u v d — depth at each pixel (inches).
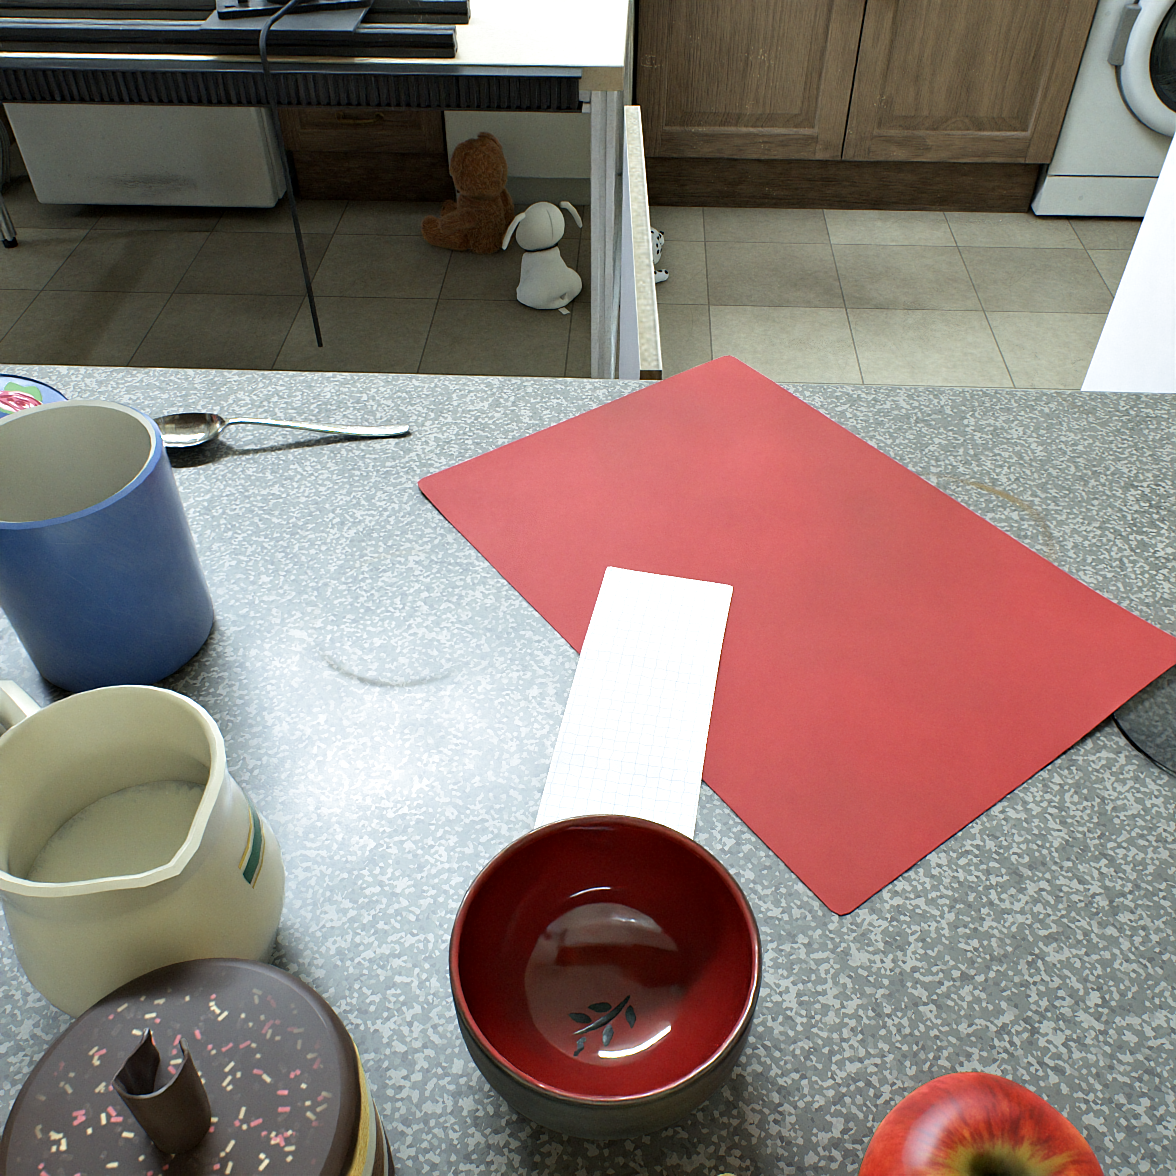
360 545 20.56
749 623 19.05
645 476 21.99
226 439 22.95
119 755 13.67
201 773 13.94
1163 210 46.86
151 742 13.52
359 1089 10.70
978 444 22.77
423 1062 13.66
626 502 21.41
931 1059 13.67
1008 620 19.07
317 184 111.37
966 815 16.22
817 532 20.73
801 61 98.67
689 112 102.27
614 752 17.05
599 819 13.65
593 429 23.12
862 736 17.28
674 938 14.03
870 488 21.67
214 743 12.46
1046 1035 13.88
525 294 95.60
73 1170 10.00
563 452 22.55
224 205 107.52
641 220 37.79
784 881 15.46
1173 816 16.22
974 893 15.32
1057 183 106.06
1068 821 16.17
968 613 19.19
